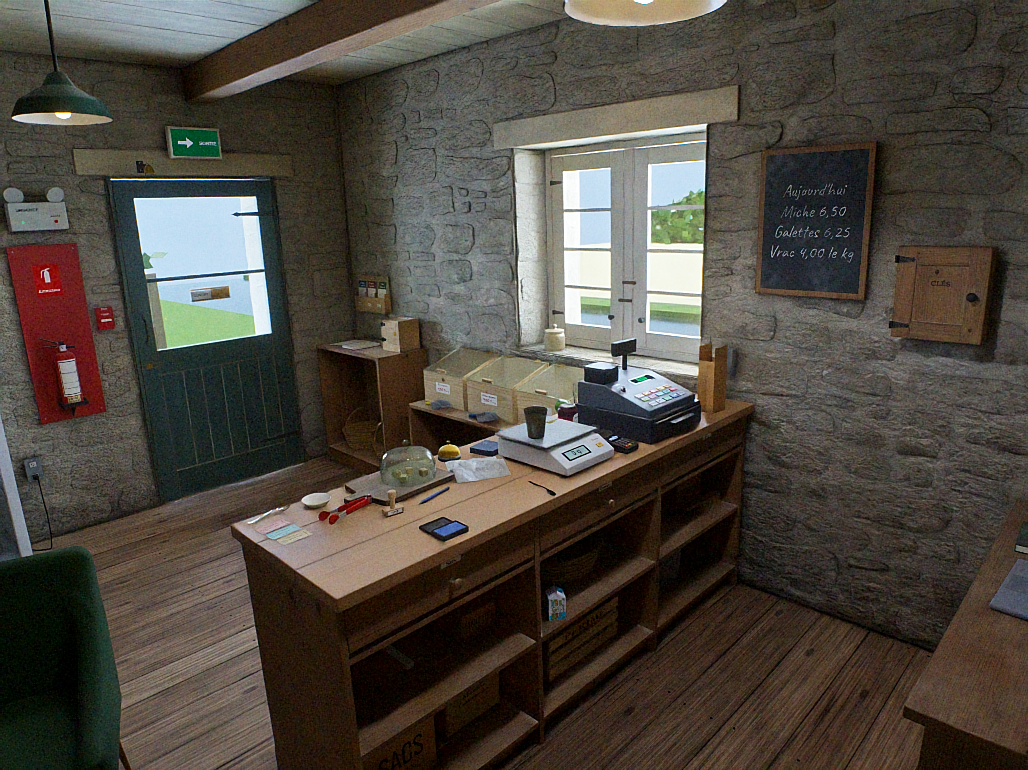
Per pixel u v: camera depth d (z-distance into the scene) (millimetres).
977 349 2410
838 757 2211
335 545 1839
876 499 2768
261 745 2343
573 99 3427
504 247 3987
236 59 3592
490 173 3941
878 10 2413
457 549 1838
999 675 1464
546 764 2234
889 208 2531
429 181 4339
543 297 4158
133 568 3598
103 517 4176
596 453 2360
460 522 1922
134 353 4171
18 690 1891
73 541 3927
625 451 2466
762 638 2861
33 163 3645
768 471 3097
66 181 3771
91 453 4077
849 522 2878
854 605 2928
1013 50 2159
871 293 2635
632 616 2844
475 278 4223
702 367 2916
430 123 4235
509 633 2260
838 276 2679
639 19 1593
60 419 3903
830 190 2634
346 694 1675
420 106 4268
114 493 4209
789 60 2669
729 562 3284
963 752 1350
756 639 2856
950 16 2259
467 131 4012
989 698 1396
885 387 2659
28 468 3800
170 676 2715
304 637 1781
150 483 4354
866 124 2520
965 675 1471
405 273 4706
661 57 3054
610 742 2321
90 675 1844
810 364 2865
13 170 3576
